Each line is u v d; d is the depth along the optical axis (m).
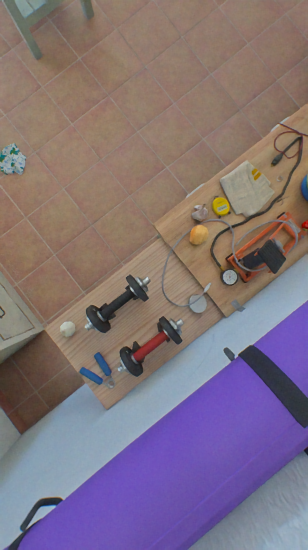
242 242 0.801
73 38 1.703
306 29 1.700
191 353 0.739
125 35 1.703
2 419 1.488
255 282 0.796
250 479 0.225
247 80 1.688
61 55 1.699
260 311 0.659
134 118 1.681
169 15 1.707
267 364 0.255
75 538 0.243
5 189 1.665
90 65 1.696
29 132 1.679
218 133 1.675
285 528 0.223
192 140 1.673
